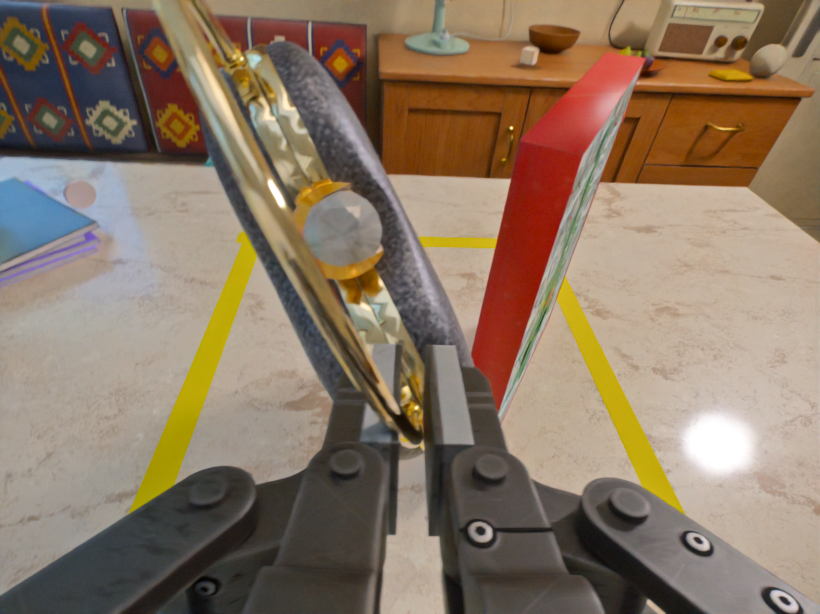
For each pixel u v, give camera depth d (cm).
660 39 151.3
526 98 134.2
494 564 5.6
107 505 41.7
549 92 133.4
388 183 15.0
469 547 5.8
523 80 129.8
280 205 5.6
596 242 80.7
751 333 64.9
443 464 7.8
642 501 6.4
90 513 41.2
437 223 82.4
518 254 29.8
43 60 147.4
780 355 61.9
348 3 155.5
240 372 54.1
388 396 7.1
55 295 62.1
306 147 13.6
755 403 55.3
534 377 56.2
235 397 51.4
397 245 14.5
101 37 145.9
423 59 137.6
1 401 49.3
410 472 45.8
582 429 51.0
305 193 14.0
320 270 6.0
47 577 5.3
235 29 146.0
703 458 49.2
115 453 45.5
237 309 62.2
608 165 150.3
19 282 63.7
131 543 5.7
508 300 32.2
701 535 6.1
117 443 46.4
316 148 13.8
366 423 8.1
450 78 128.4
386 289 14.0
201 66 5.6
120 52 150.6
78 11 142.2
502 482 6.8
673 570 5.6
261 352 56.6
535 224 28.0
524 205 27.6
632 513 6.2
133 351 55.5
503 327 33.9
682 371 58.5
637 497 6.4
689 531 6.1
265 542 6.3
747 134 145.1
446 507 7.1
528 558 5.7
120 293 63.2
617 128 44.9
